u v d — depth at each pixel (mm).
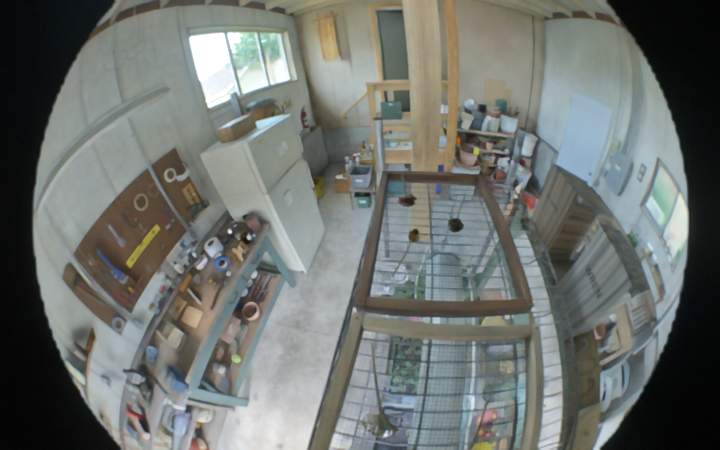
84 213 449
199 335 964
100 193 588
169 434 486
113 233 713
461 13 1889
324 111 3707
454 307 265
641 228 619
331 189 3709
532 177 3047
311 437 169
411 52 413
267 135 1477
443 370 360
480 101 2884
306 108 3470
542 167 2662
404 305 282
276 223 1819
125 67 473
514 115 2588
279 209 1753
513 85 2453
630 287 108
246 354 1431
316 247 2553
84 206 446
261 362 1590
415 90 485
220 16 1132
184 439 522
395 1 2013
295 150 1925
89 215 497
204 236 1682
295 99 3063
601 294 181
